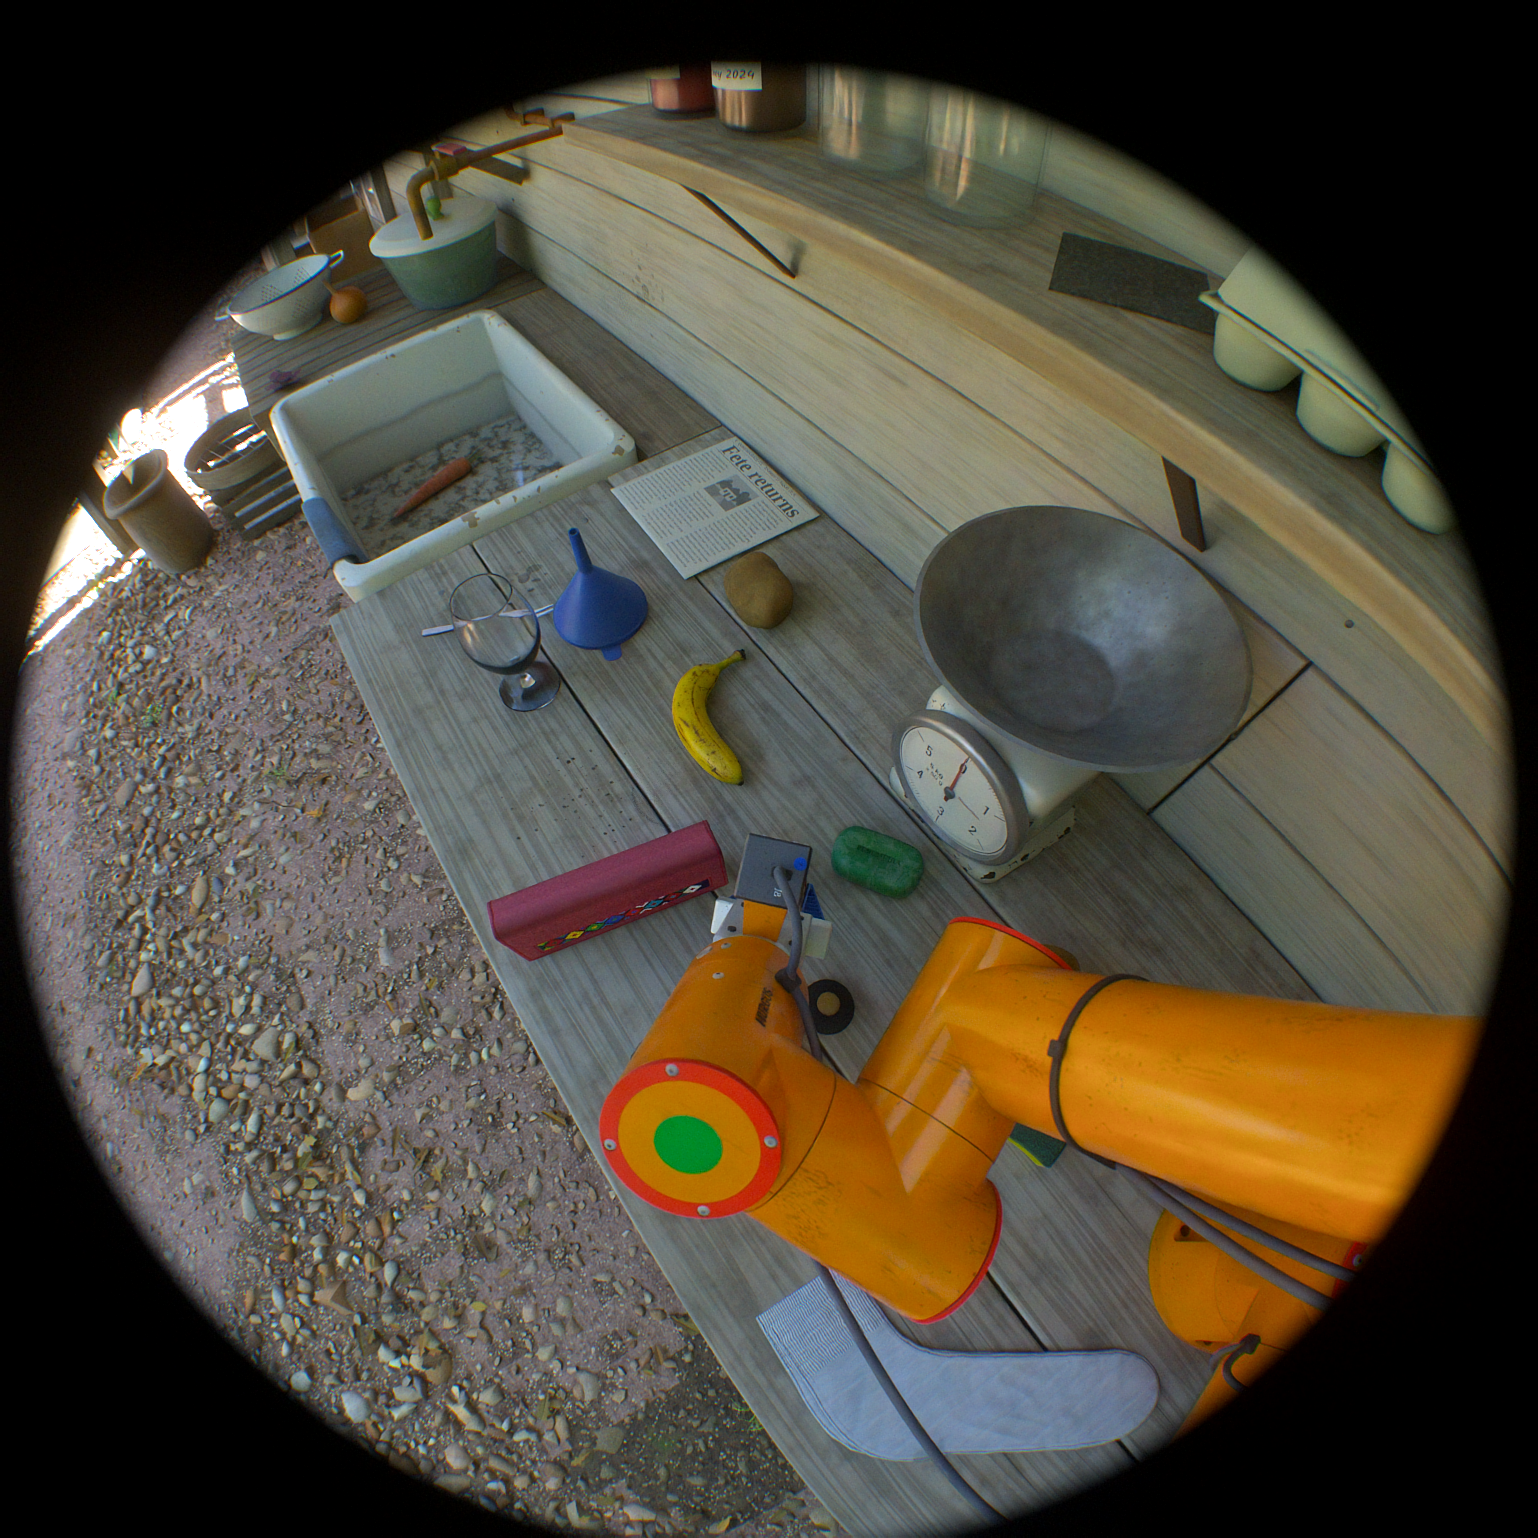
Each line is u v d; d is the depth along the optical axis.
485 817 0.670
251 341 1.195
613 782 0.684
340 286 1.269
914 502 0.705
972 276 0.309
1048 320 0.289
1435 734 0.368
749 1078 0.266
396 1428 1.065
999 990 0.300
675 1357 1.134
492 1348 1.139
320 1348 1.130
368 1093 1.348
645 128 0.456
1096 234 0.343
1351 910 0.499
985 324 0.309
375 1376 1.111
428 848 1.605
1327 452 0.248
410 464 1.233
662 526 0.840
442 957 1.485
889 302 0.564
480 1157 1.296
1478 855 0.370
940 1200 0.281
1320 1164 0.163
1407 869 0.432
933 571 0.448
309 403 1.034
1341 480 0.239
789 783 0.679
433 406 1.177
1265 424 0.255
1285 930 0.573
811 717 0.714
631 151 0.445
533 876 0.641
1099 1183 0.509
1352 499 0.234
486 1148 1.304
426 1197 1.262
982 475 0.601
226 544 2.153
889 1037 0.332
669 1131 0.268
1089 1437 0.419
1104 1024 0.245
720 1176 0.269
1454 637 0.203
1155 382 0.266
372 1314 1.161
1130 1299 0.468
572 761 0.697
